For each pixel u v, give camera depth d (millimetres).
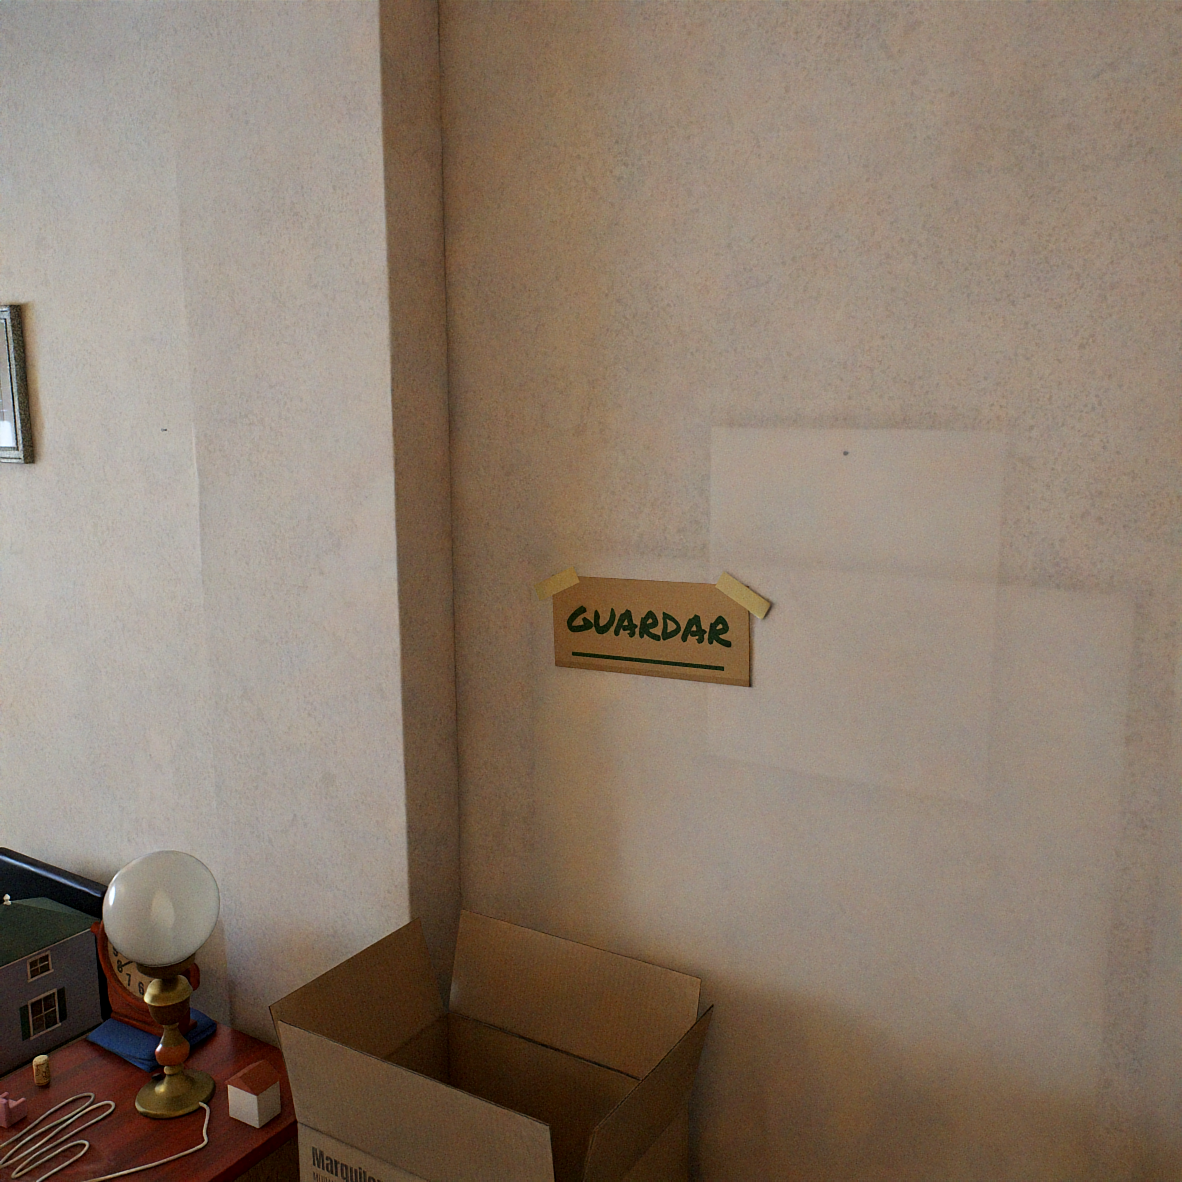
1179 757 1185
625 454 1491
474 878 1744
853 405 1317
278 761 1768
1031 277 1194
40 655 2293
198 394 1744
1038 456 1216
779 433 1371
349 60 1490
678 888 1545
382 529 1579
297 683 1719
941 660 1305
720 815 1493
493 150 1533
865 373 1304
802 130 1302
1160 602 1173
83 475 2129
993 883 1310
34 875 2218
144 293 1960
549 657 1606
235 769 1827
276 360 1643
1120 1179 1281
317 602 1670
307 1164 1420
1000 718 1279
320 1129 1393
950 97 1212
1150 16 1103
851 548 1344
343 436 1594
